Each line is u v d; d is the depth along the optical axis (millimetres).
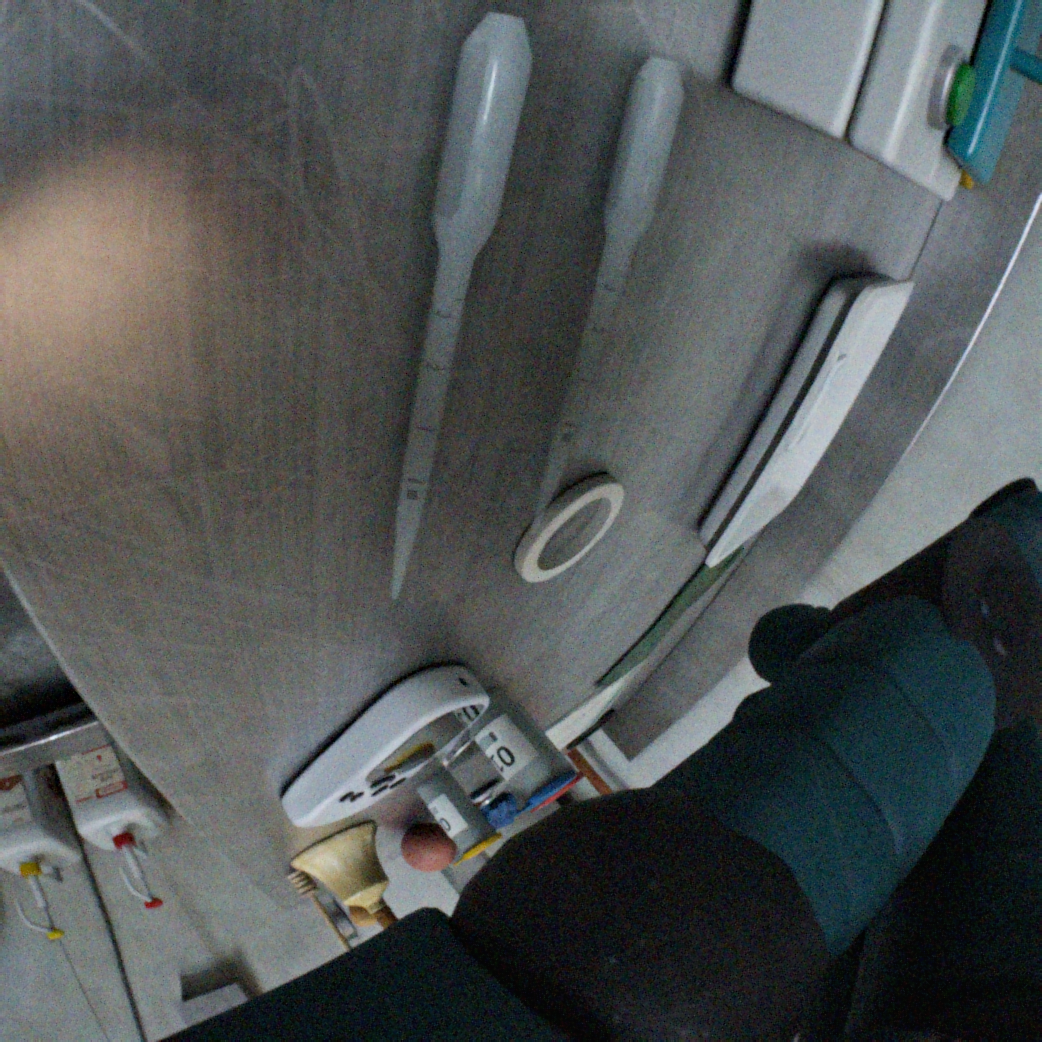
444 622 230
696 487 318
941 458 412
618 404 199
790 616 82
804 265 226
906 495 451
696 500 335
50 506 96
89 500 101
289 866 409
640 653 555
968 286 340
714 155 142
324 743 248
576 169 119
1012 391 336
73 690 1442
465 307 129
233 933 1233
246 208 86
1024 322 311
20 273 68
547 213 124
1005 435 350
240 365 105
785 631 81
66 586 109
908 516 452
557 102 104
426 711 233
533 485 199
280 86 75
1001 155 274
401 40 79
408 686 240
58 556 103
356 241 102
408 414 141
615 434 212
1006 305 322
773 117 145
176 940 1166
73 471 95
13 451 84
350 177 93
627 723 867
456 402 148
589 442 203
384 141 91
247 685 177
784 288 226
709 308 195
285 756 234
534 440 181
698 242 165
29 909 1071
